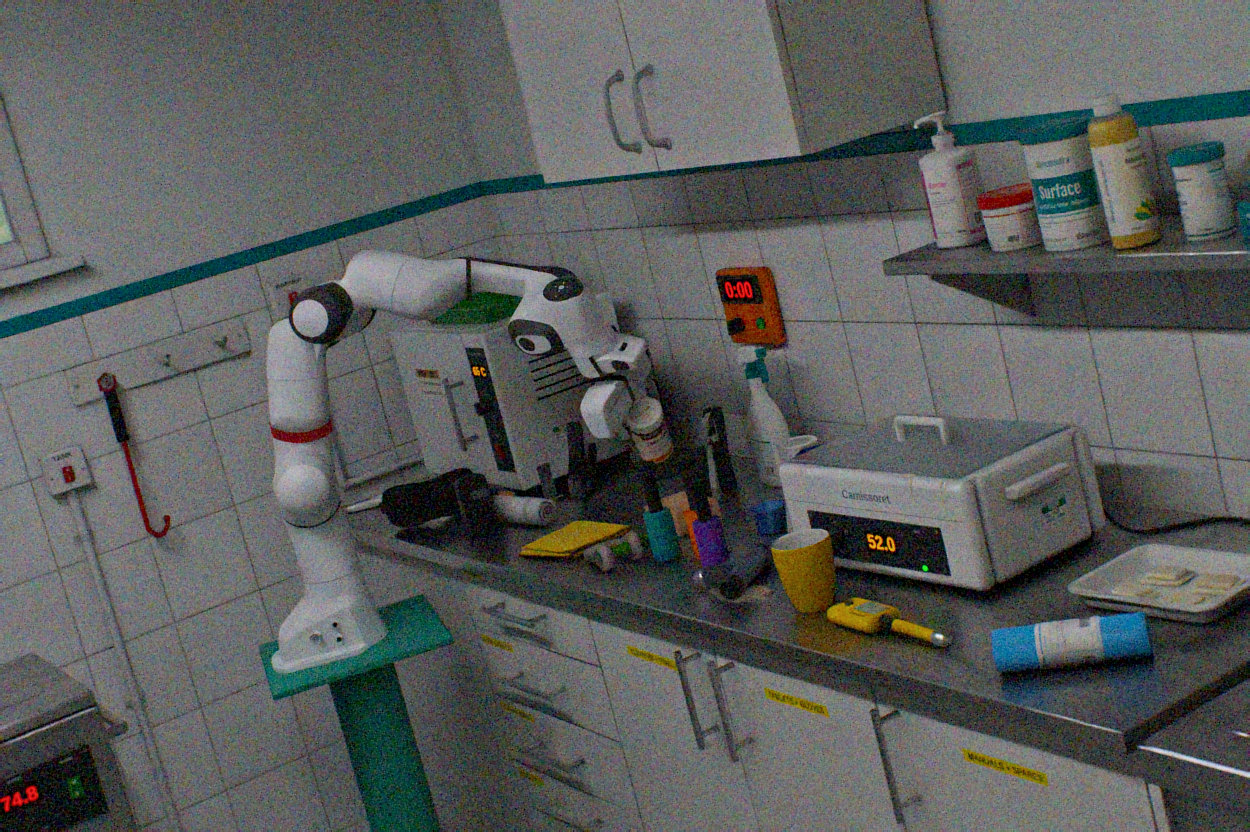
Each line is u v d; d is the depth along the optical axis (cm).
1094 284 280.0
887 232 317.1
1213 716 210.7
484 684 373.2
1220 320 261.6
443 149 432.0
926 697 239.7
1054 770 228.7
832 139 283.1
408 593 393.2
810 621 270.9
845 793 271.0
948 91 295.1
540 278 330.9
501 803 384.9
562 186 405.1
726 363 371.7
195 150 401.5
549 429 381.9
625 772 330.9
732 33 285.6
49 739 330.6
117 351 392.8
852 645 257.3
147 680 397.4
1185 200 238.8
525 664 353.3
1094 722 214.4
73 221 388.3
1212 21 248.2
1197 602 238.3
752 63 283.6
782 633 268.9
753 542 316.1
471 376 384.0
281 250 411.1
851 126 284.9
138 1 394.5
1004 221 264.9
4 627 381.8
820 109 281.8
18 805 327.3
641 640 310.3
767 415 344.0
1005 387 303.8
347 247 419.2
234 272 405.7
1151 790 214.8
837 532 283.7
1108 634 227.3
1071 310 285.7
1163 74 257.9
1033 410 299.8
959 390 313.8
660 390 396.5
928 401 321.6
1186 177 237.6
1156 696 217.1
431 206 429.7
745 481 356.1
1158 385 275.2
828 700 267.3
